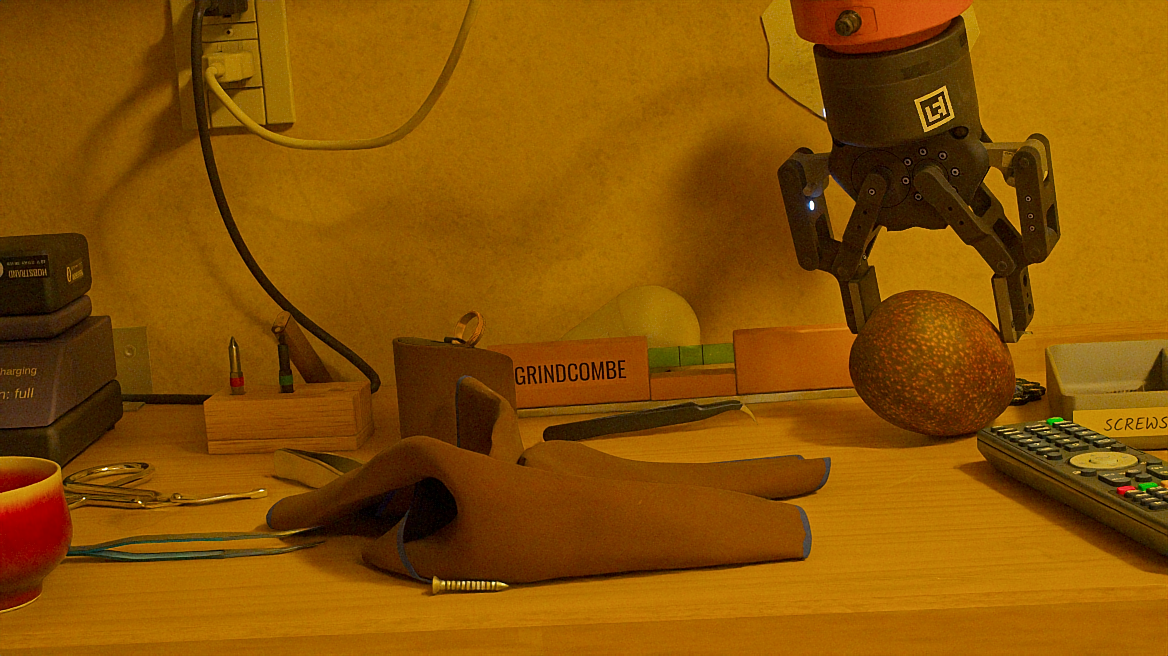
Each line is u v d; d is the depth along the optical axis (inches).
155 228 57.51
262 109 56.53
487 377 48.51
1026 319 47.11
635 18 55.60
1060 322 56.11
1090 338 53.36
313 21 56.24
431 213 56.87
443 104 56.36
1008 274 46.62
